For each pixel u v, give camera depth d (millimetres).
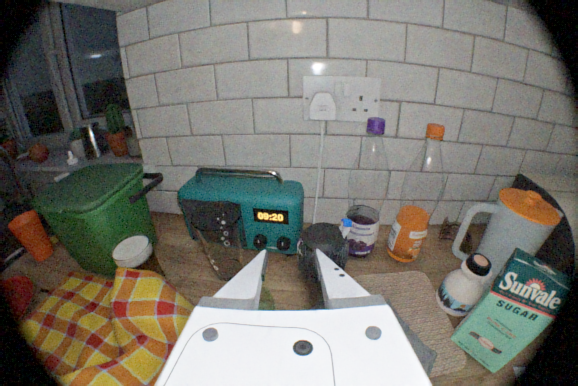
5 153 484
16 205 653
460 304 293
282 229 427
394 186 498
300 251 384
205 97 454
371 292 379
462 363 234
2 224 570
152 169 539
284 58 403
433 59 360
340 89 393
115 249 329
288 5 353
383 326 72
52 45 584
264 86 432
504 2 270
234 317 80
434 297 348
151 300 263
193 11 370
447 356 249
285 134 476
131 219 409
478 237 473
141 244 345
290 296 387
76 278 385
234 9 364
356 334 70
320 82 393
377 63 383
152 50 412
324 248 360
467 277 293
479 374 214
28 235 376
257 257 152
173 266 447
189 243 515
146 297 265
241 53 405
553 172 410
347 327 73
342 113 415
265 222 425
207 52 409
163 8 368
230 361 60
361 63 388
